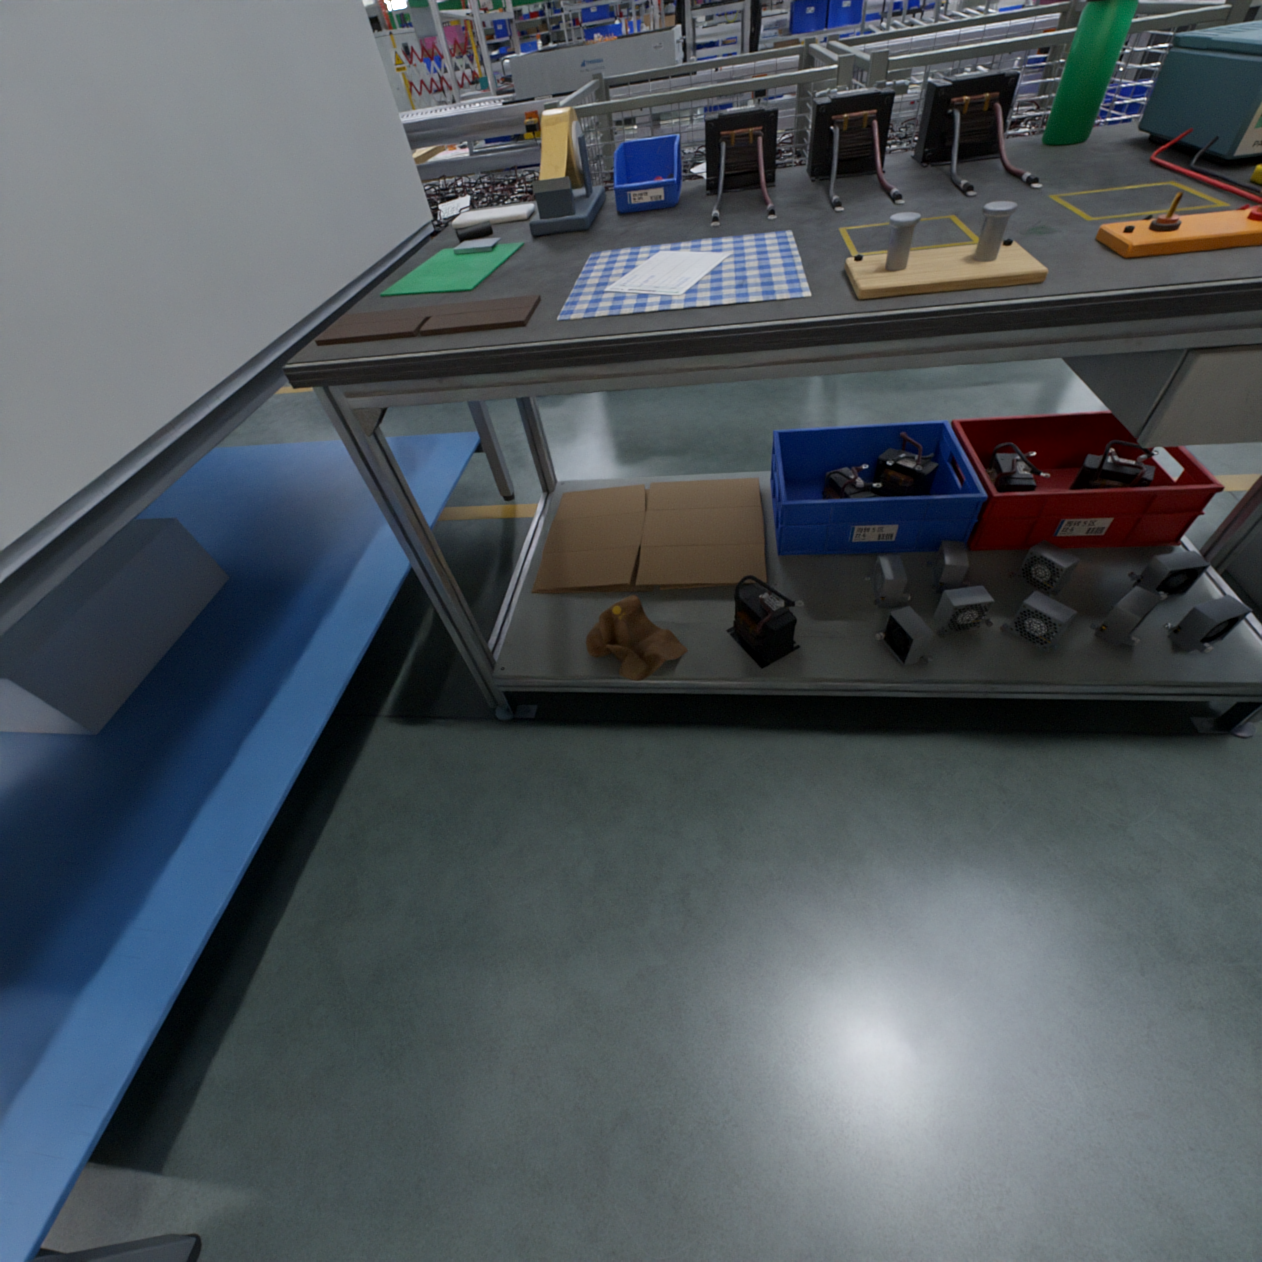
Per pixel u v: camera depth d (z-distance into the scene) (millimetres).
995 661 1015
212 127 744
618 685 1115
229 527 1507
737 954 895
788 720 1167
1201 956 821
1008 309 542
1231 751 1013
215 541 1470
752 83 1862
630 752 1162
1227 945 826
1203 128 745
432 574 929
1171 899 873
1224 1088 726
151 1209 776
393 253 1160
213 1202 773
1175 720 1065
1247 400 601
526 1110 798
